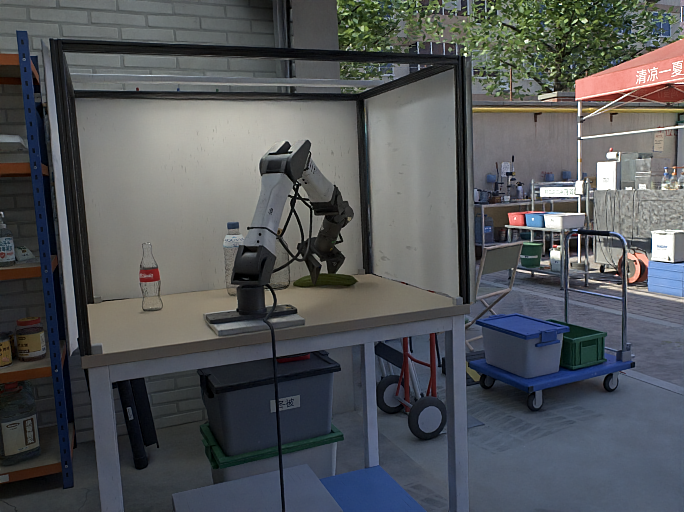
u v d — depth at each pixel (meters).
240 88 3.018
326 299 1.596
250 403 2.073
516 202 8.381
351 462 2.567
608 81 6.637
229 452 2.076
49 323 2.365
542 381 2.995
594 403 3.105
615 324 4.673
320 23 2.884
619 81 6.504
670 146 10.165
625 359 3.243
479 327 4.768
